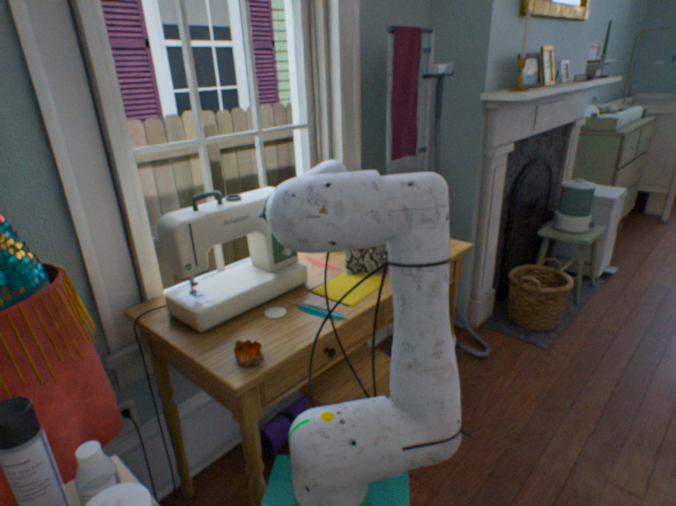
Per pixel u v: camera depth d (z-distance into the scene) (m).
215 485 1.615
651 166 3.899
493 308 2.689
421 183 0.712
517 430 1.809
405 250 0.727
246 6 1.459
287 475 0.975
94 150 1.160
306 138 1.797
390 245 0.752
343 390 1.359
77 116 1.114
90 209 1.188
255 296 1.240
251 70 1.532
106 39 1.186
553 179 2.974
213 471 1.670
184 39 1.343
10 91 1.020
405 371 0.770
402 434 0.769
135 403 1.447
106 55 1.195
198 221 1.091
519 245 2.761
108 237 1.239
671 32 4.653
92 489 0.606
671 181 3.843
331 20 1.626
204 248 1.122
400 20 1.931
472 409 1.923
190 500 1.563
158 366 1.343
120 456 1.434
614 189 2.918
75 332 0.878
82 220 1.174
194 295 1.169
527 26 1.905
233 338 1.126
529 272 2.619
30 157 1.077
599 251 2.908
